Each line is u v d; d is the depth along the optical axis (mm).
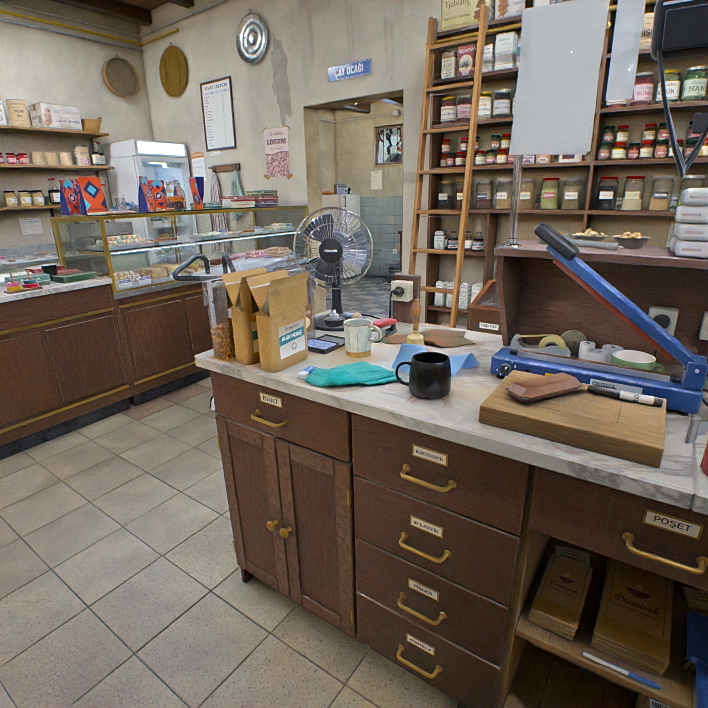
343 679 1273
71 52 4189
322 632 1421
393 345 1344
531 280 1292
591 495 768
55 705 1195
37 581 1617
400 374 1123
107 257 2677
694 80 2201
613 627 915
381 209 7544
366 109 7040
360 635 1272
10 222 4051
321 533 1242
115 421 2849
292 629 1433
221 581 1625
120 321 2825
